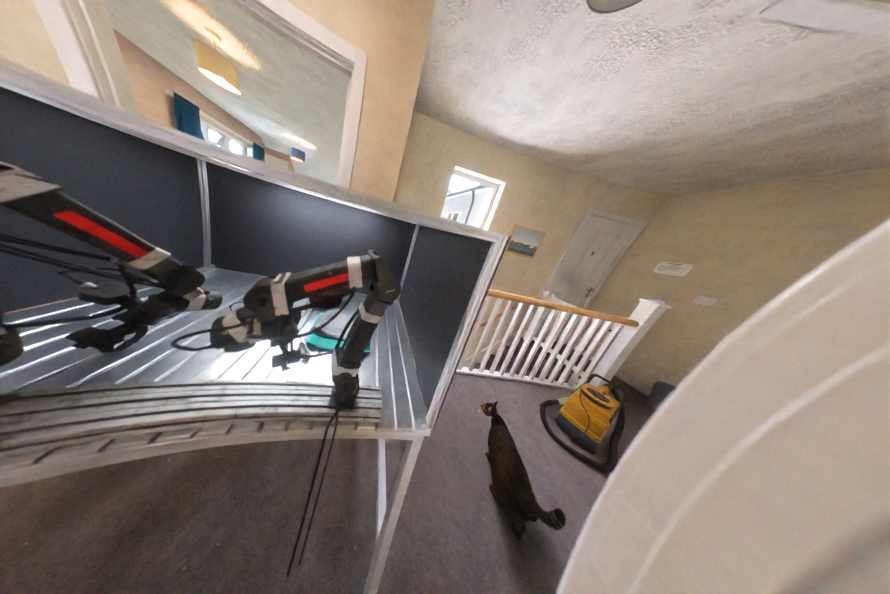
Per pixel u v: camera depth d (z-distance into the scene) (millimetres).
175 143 312
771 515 210
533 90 1485
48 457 433
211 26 2018
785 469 205
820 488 198
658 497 258
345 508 926
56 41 1012
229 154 321
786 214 2227
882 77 1377
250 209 1131
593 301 3151
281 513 885
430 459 1164
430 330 734
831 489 196
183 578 775
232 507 883
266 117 3734
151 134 308
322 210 1178
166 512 868
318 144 4305
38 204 410
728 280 2323
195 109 3626
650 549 264
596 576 301
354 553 847
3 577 791
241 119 4466
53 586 774
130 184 833
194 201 1050
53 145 697
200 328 734
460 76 1502
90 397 485
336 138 3558
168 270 534
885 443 187
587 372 2178
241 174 1079
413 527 935
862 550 198
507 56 1304
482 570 913
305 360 690
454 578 874
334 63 1137
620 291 2912
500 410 1630
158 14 2229
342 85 2020
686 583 240
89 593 762
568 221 2682
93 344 542
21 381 537
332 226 1213
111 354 607
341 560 830
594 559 302
